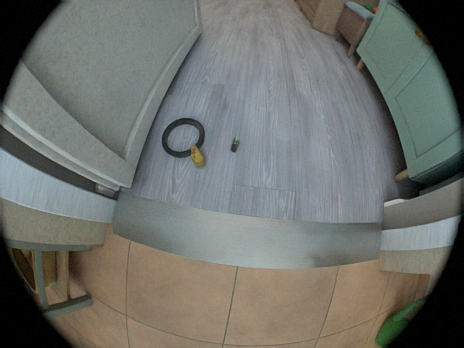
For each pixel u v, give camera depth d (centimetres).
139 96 38.8
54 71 11.4
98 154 26.0
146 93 41.8
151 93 43.4
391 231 32.0
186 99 52.9
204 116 50.3
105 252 35.5
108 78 25.1
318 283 33.6
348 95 56.4
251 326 29.8
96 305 28.3
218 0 102.5
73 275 30.8
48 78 10.7
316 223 39.3
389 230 33.1
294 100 53.3
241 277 35.1
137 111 39.7
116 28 20.4
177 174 43.9
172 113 50.9
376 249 34.8
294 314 30.6
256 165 44.9
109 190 38.2
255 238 38.0
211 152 46.1
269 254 36.6
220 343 27.6
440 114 16.1
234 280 34.8
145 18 27.5
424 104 23.0
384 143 48.7
